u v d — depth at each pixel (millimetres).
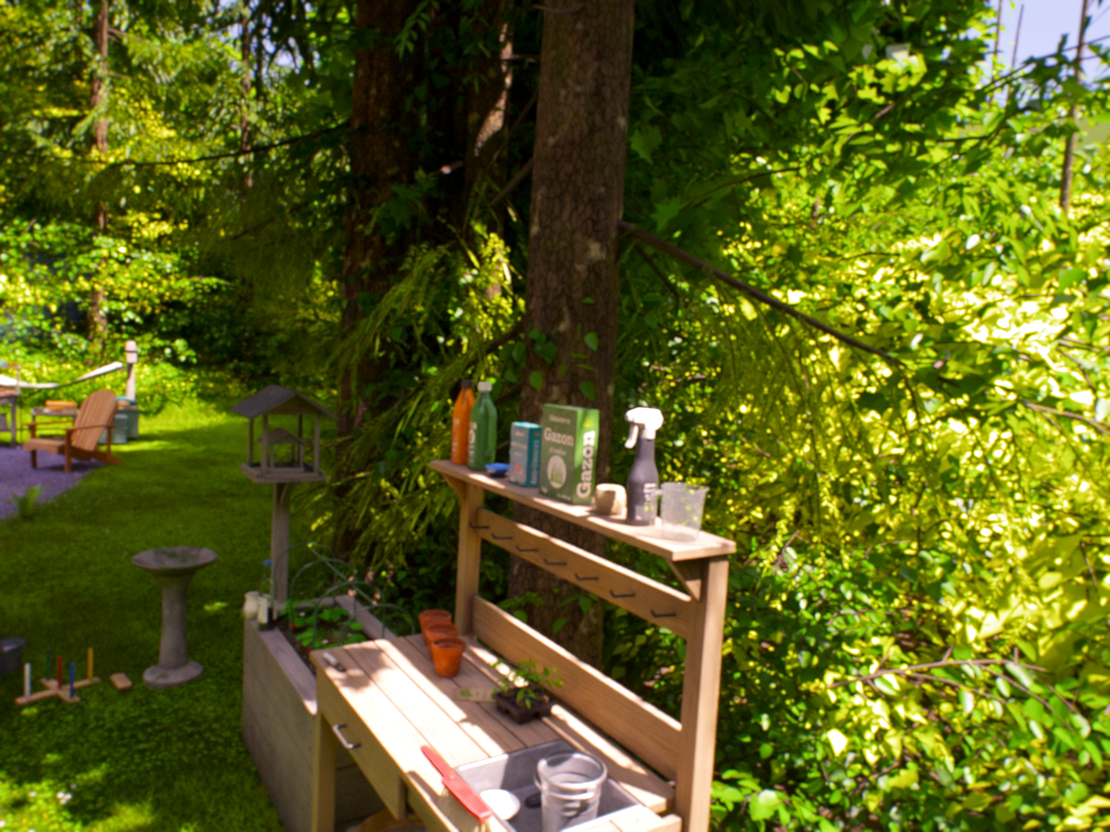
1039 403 3676
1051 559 4606
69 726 3540
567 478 1975
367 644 2488
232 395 17227
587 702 2065
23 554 6028
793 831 3064
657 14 6103
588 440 1963
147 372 17634
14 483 8790
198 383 18744
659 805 1705
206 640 4601
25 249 17013
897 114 3462
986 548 4536
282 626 3440
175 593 4000
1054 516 4661
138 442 12263
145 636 4577
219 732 3557
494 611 2497
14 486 8614
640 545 1648
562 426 1994
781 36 7036
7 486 8547
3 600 5011
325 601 3645
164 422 14867
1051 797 2826
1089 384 3643
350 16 7012
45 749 3331
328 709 2270
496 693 2095
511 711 2018
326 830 2426
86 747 3343
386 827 2491
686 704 1695
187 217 20404
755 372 3155
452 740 1916
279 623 3462
